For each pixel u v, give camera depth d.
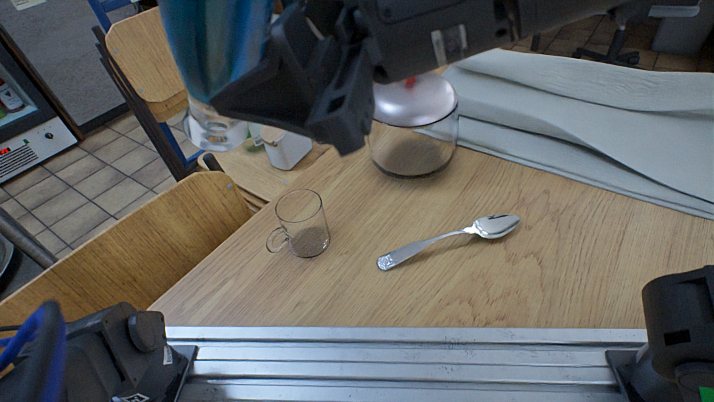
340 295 0.502
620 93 0.721
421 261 0.528
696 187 0.563
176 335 0.440
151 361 0.356
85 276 0.526
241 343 0.432
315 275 0.528
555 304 0.465
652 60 2.281
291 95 0.189
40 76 1.962
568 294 0.473
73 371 0.237
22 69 1.995
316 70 0.147
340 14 0.171
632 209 0.558
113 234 0.542
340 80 0.153
